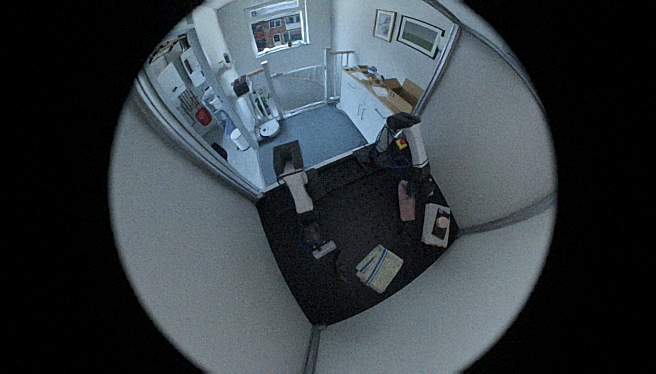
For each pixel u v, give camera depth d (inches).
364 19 32.74
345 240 29.18
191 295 4.78
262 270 19.85
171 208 7.07
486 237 16.57
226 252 13.60
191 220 9.69
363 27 37.89
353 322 19.99
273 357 6.51
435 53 22.20
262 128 78.26
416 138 18.80
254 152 75.66
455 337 4.13
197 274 7.08
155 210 4.75
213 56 24.09
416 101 41.39
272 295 17.68
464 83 13.19
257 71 48.22
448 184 29.70
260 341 7.65
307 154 74.71
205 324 3.79
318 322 21.87
